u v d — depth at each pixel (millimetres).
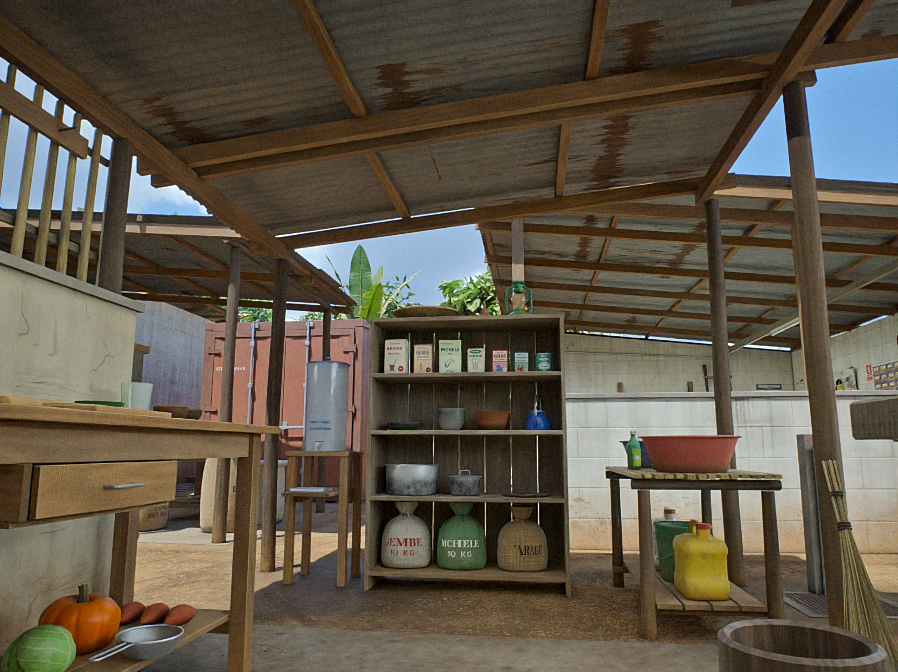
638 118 3241
